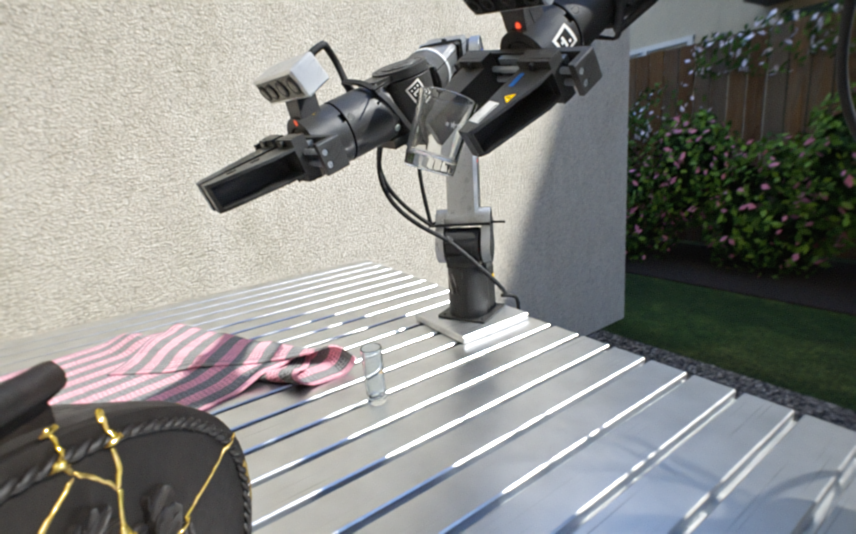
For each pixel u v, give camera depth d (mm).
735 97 3661
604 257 2488
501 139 335
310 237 1509
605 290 2542
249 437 494
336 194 1538
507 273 2072
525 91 316
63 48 1085
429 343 692
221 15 1263
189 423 221
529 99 348
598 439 457
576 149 2216
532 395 526
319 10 1413
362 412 522
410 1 1587
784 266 3322
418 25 1619
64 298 1159
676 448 419
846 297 2666
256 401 568
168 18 1194
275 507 390
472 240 706
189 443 224
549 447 434
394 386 574
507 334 699
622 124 2398
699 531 330
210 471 240
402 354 663
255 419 529
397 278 1066
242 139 1343
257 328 822
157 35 1186
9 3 1021
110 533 169
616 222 2503
